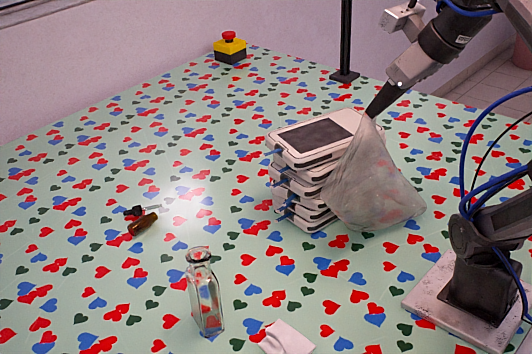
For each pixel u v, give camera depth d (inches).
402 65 31.08
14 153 51.52
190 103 57.99
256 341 32.89
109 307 35.60
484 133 50.50
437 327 33.10
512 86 131.65
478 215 29.32
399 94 33.64
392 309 34.38
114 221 42.69
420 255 38.11
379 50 101.18
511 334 31.80
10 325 34.77
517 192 43.26
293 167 37.47
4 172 48.99
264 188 45.25
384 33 100.42
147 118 55.79
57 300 36.31
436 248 38.60
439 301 34.03
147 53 63.71
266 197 44.25
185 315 34.77
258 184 45.73
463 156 27.49
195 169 47.96
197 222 42.12
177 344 32.99
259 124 53.75
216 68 64.85
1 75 52.31
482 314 32.86
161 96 59.63
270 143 39.34
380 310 34.36
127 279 37.56
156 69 65.44
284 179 39.31
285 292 35.94
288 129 40.32
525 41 24.05
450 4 29.42
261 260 38.45
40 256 39.85
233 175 46.96
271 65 64.81
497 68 139.94
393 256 38.16
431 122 52.53
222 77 62.78
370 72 101.52
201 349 32.61
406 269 37.10
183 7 65.22
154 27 63.18
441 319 32.90
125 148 51.32
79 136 53.51
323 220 40.22
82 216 43.38
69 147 51.93
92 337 33.71
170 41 65.54
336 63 92.47
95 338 33.63
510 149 48.18
